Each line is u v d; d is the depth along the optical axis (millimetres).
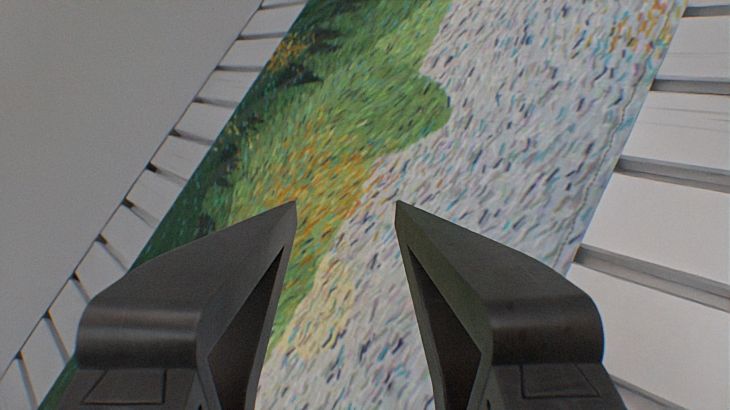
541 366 73
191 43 529
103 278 448
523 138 248
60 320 457
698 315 166
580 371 72
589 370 72
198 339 70
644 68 227
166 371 71
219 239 103
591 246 200
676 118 207
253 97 457
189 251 95
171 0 502
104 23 462
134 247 443
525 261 91
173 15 508
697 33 221
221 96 505
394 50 359
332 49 415
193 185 436
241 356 105
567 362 73
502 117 264
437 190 264
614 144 217
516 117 258
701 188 186
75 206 483
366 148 318
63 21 437
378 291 252
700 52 216
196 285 79
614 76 235
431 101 305
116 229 488
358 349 240
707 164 189
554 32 274
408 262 130
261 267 106
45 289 481
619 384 175
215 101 520
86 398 66
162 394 67
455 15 337
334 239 291
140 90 502
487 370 74
